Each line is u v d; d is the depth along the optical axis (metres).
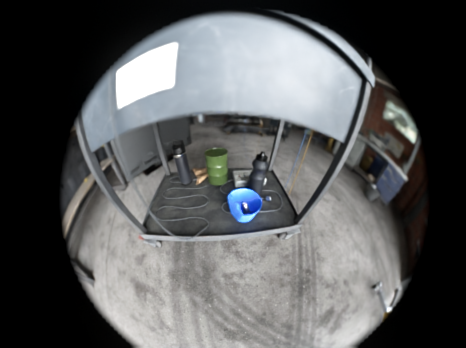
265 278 0.466
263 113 0.157
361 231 0.680
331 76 0.085
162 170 1.001
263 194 0.620
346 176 1.505
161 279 0.366
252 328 0.268
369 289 0.264
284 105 0.147
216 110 0.142
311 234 0.666
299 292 0.401
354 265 0.460
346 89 0.097
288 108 0.151
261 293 0.408
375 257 0.450
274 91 0.127
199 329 0.230
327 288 0.390
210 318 0.288
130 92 0.059
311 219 0.759
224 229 0.449
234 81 0.110
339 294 0.339
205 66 0.081
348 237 0.642
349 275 0.415
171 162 1.123
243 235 0.435
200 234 0.418
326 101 0.133
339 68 0.062
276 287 0.430
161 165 1.035
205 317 0.287
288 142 2.118
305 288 0.414
